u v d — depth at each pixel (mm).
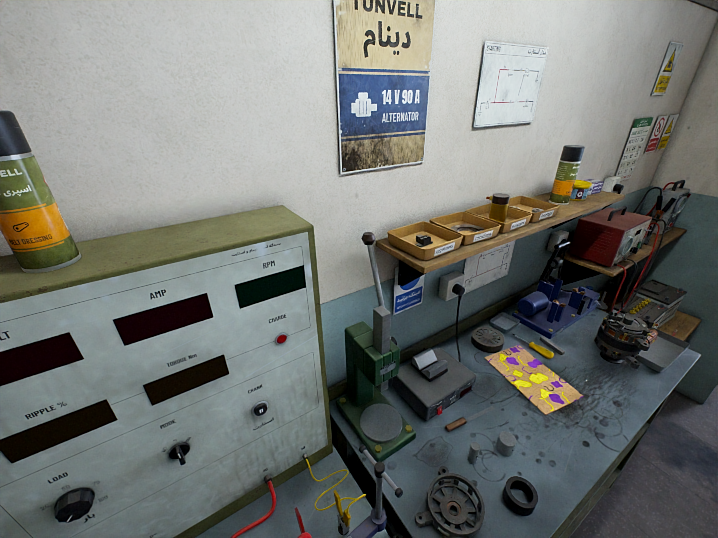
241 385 655
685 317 1972
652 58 1397
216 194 643
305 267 629
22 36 434
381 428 927
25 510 515
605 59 1205
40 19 437
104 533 612
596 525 1498
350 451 1279
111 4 467
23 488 500
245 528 760
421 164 908
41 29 440
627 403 1043
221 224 611
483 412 1017
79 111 491
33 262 441
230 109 600
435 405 970
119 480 586
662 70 1478
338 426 983
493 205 992
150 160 563
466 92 897
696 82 1725
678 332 1851
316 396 794
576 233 1554
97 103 499
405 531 1064
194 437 640
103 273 450
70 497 534
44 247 441
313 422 826
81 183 525
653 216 1831
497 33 877
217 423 658
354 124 742
